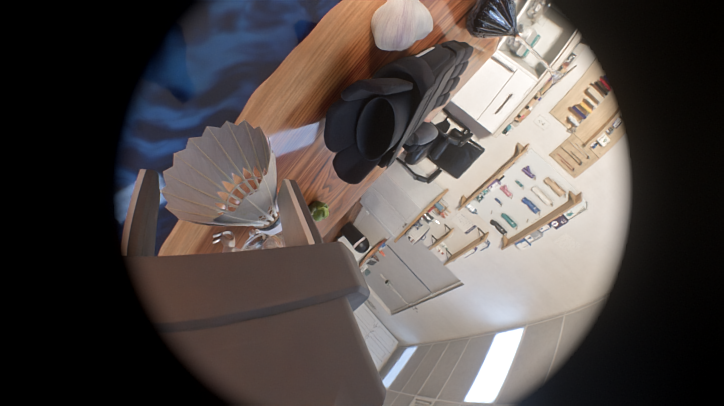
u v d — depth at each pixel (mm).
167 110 146
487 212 2619
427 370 3836
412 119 279
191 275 63
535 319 2739
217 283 66
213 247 319
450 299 3723
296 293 77
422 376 3777
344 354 71
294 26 174
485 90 1614
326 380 63
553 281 2385
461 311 3663
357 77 281
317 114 280
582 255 2060
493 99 1610
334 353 70
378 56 278
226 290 66
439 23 313
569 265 2193
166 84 133
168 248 246
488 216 2631
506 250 2662
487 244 2663
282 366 60
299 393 57
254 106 205
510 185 2311
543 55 1645
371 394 65
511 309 2951
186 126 168
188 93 151
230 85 172
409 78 319
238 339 60
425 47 337
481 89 1629
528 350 2397
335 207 600
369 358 74
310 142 312
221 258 72
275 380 56
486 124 1715
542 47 1622
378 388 67
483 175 2487
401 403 3456
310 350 67
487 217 2645
